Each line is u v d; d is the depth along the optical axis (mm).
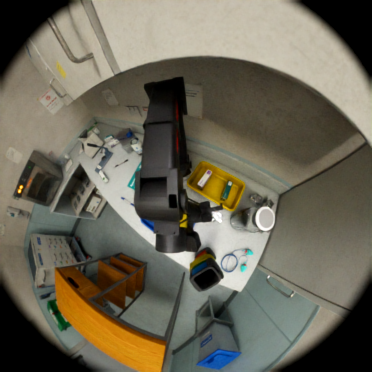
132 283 780
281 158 316
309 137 175
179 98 190
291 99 144
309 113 131
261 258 345
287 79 112
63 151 844
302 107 136
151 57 64
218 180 532
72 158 854
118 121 792
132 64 75
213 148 515
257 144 348
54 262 470
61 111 593
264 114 236
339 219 86
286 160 304
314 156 197
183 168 437
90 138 649
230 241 403
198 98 319
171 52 55
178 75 262
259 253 353
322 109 94
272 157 345
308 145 194
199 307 757
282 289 340
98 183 622
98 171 655
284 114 191
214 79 228
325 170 185
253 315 340
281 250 263
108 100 568
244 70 161
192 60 195
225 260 369
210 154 551
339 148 103
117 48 53
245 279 310
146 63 72
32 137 375
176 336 502
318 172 216
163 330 565
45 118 445
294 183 350
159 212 116
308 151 207
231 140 417
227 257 373
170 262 1083
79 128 935
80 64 74
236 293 736
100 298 319
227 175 491
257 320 271
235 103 266
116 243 1223
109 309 656
